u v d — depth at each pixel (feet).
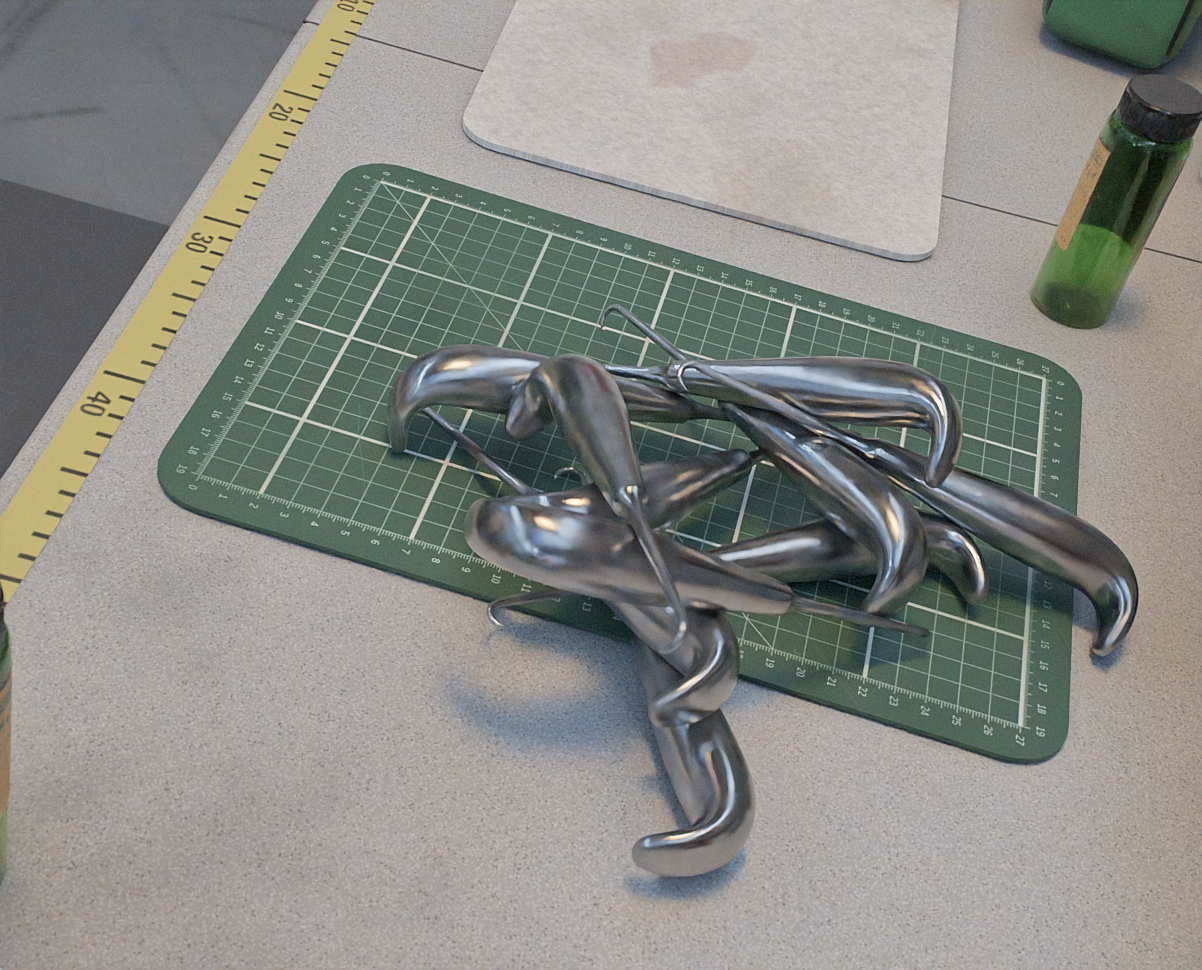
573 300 2.377
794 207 2.635
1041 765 1.955
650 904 1.727
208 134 7.809
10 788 1.687
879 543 1.955
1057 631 2.097
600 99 2.747
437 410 2.166
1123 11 3.078
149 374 2.126
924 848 1.842
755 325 2.415
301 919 1.644
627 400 2.109
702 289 2.451
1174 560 2.245
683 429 2.229
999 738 1.957
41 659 1.799
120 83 7.949
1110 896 1.846
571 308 2.363
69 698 1.771
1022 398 2.411
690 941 1.706
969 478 2.065
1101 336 2.570
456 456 2.113
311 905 1.656
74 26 8.196
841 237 2.602
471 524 1.726
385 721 1.823
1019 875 1.841
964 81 3.036
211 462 2.027
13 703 1.755
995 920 1.795
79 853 1.651
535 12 2.897
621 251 2.479
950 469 1.989
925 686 1.992
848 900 1.776
